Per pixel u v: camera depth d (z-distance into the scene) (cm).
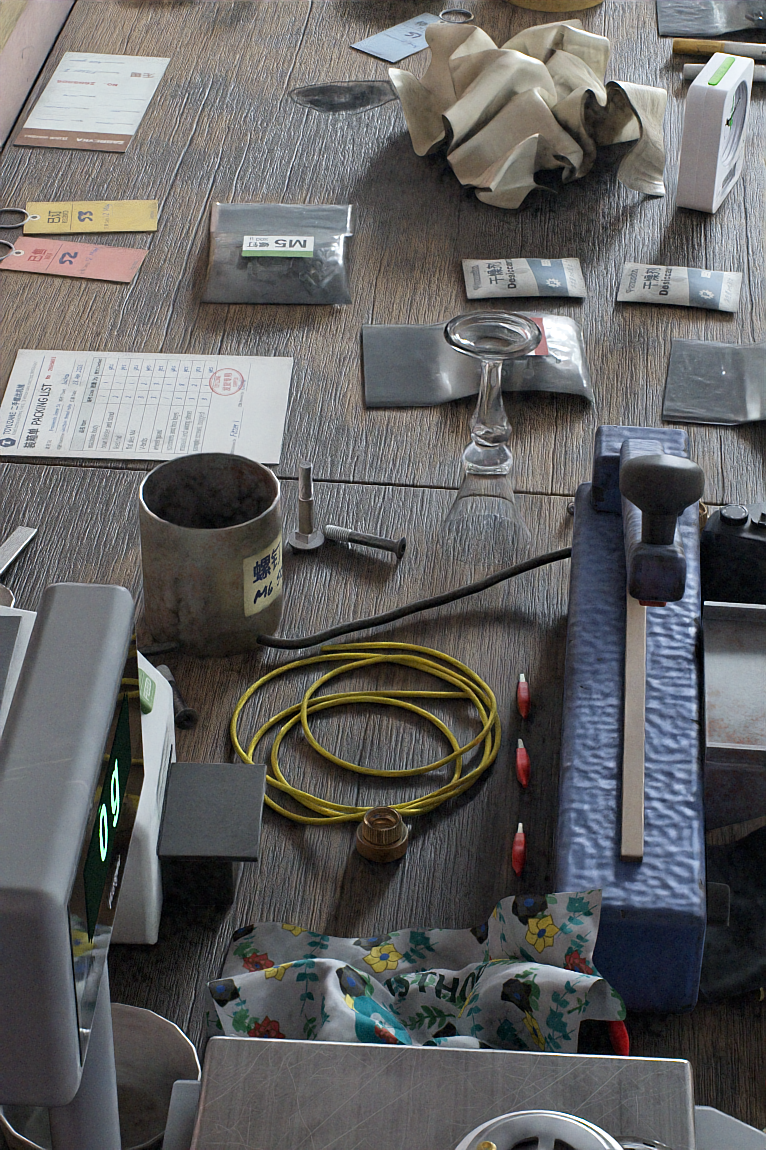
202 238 204.9
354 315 194.8
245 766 142.7
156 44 236.6
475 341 161.9
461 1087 115.3
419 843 144.6
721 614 148.5
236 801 140.2
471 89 214.3
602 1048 131.6
